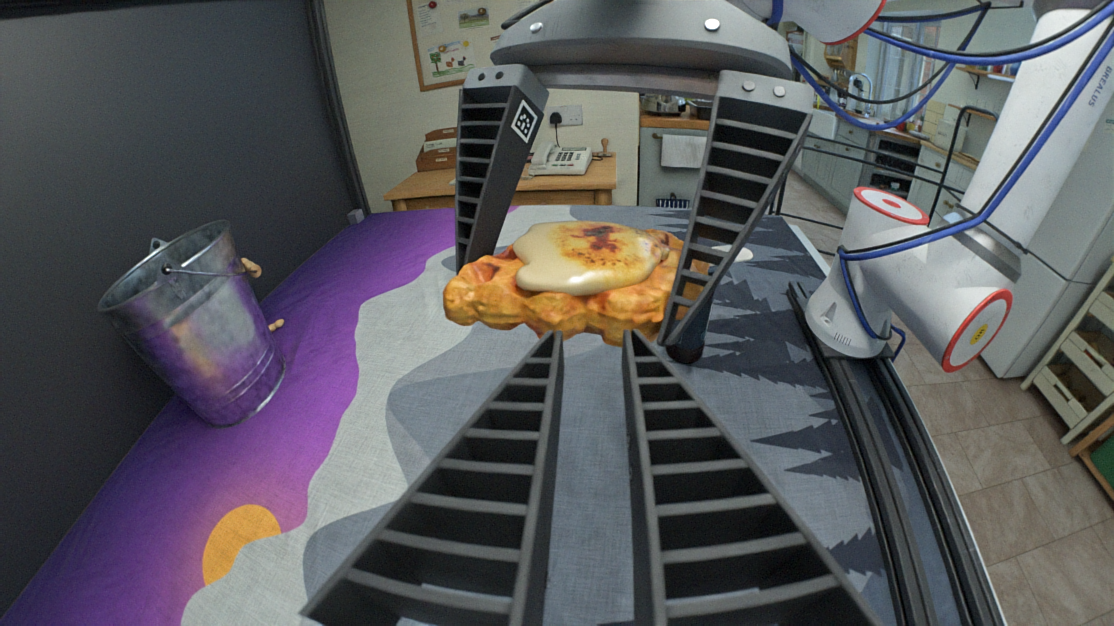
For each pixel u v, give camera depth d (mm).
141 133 370
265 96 651
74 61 211
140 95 345
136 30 292
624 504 354
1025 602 392
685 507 55
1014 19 848
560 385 102
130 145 354
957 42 1360
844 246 412
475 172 170
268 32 594
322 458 407
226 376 407
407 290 717
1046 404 875
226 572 258
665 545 61
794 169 3736
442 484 68
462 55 1295
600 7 123
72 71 214
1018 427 860
